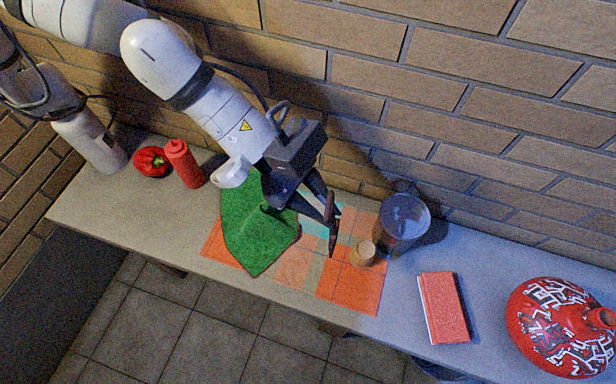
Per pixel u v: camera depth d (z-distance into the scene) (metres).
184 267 0.812
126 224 0.865
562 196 0.649
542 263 0.819
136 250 0.834
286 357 1.319
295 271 0.806
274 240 0.834
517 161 0.615
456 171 0.697
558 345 0.595
